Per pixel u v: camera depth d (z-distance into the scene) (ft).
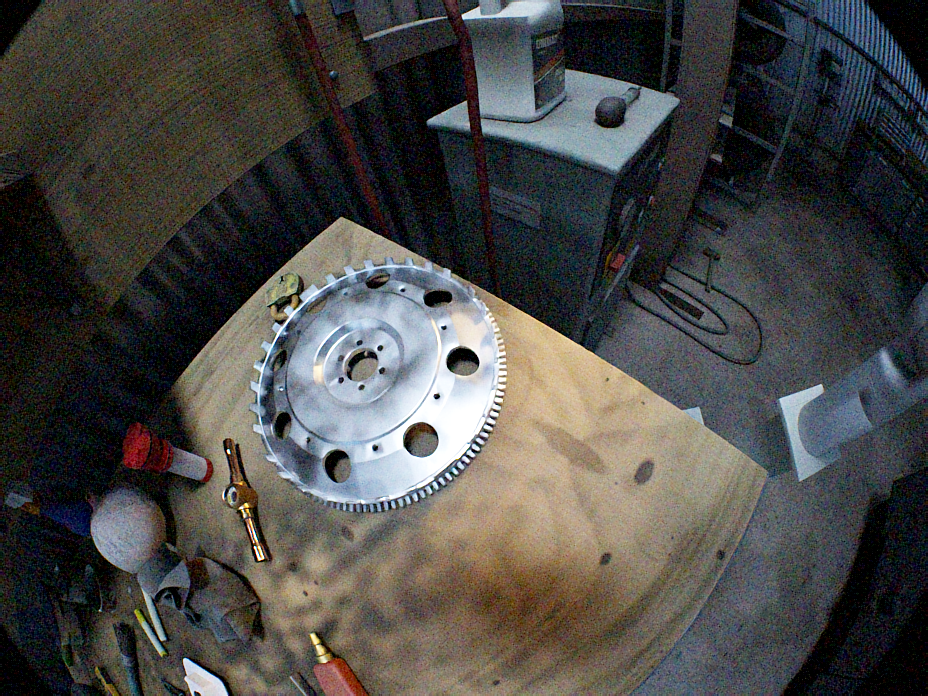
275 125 1.093
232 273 1.698
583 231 1.613
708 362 3.652
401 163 2.216
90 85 0.344
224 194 1.406
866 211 4.097
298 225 1.924
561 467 0.856
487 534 0.796
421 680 0.578
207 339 1.771
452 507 0.851
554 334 1.073
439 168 2.590
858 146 3.278
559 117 1.468
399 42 1.273
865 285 3.332
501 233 2.125
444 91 1.975
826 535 1.836
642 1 3.056
